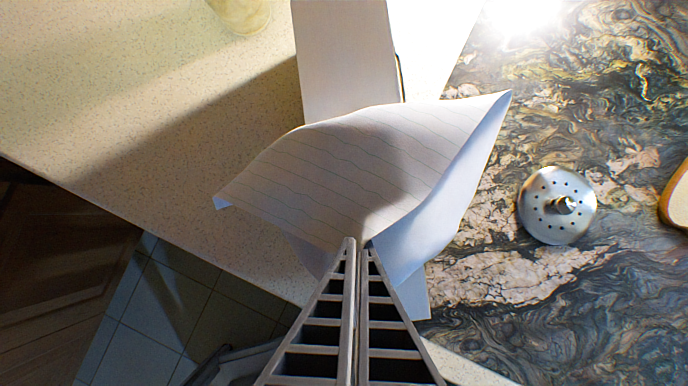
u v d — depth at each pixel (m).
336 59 0.238
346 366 0.128
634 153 0.471
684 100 0.471
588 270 0.468
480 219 0.476
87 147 0.502
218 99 0.497
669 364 0.460
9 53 0.512
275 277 0.485
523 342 0.468
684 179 0.454
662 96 0.472
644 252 0.466
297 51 0.239
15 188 0.735
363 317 0.146
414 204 0.191
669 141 0.470
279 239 0.487
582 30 0.480
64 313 1.067
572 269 0.469
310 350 0.134
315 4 0.240
